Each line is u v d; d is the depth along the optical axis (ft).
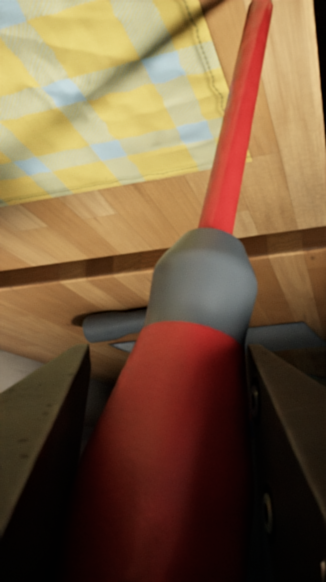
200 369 0.258
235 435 0.250
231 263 0.300
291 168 0.933
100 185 0.989
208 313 0.283
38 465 0.188
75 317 1.913
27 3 0.596
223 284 0.293
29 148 0.873
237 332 0.289
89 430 2.989
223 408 0.253
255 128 0.821
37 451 0.190
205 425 0.241
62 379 0.256
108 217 1.125
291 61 0.684
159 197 1.038
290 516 0.199
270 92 0.741
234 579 0.219
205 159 0.902
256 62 0.433
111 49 0.662
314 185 0.989
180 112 0.781
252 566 7.513
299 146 0.868
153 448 0.230
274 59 0.680
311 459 0.186
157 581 0.200
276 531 0.225
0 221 1.147
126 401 0.254
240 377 0.274
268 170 0.940
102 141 0.853
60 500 0.227
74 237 1.227
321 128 0.827
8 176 0.960
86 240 1.243
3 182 0.981
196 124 0.808
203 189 1.007
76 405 0.266
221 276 0.294
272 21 0.622
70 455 0.250
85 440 3.006
